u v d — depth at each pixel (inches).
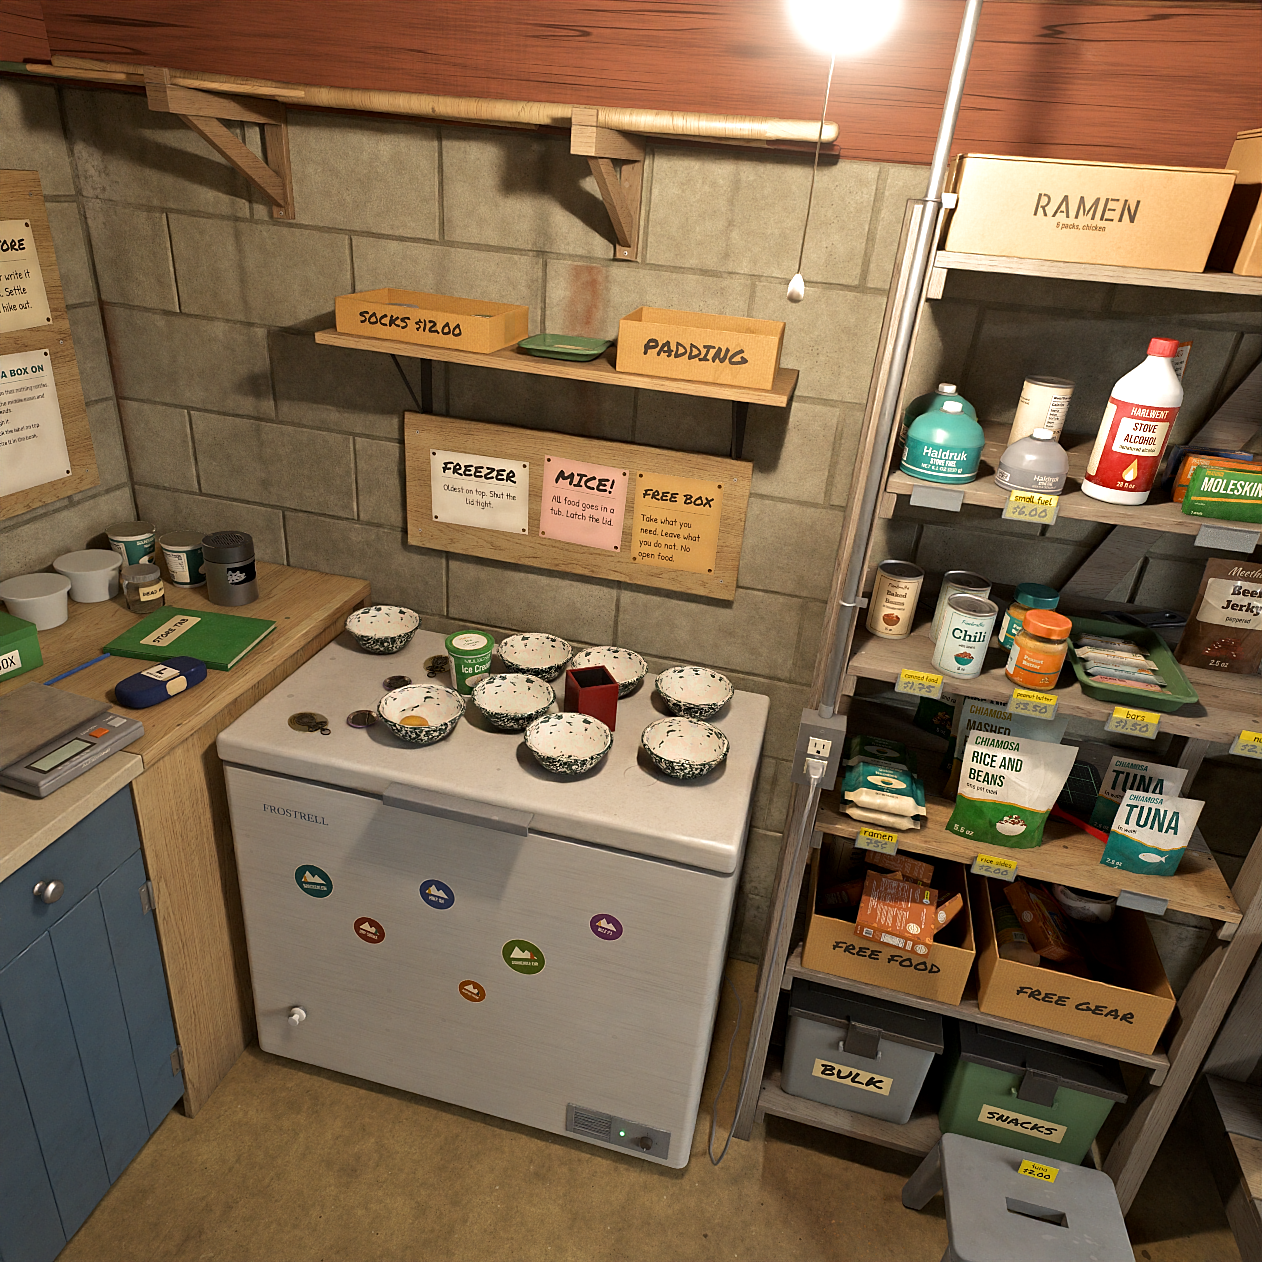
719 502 73.38
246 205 73.94
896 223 63.54
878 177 62.76
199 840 69.27
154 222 76.35
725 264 67.20
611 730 69.64
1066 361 64.62
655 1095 70.31
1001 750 59.72
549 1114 74.19
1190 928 80.74
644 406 72.96
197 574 81.12
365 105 59.49
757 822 87.05
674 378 62.45
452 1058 74.19
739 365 61.27
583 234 68.69
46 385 75.03
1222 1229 74.93
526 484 76.72
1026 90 58.81
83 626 73.84
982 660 56.70
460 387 75.91
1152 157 58.75
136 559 81.35
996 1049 69.84
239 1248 67.55
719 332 60.65
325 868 68.61
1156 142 58.39
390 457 80.16
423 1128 76.36
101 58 71.83
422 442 77.42
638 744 68.61
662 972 64.91
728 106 62.98
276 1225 69.05
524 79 65.29
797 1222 72.13
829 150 57.13
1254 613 58.50
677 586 77.35
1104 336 63.44
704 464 72.41
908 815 61.71
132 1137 68.35
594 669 70.07
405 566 84.42
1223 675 60.01
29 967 55.48
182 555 79.53
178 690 65.71
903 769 67.21
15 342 71.77
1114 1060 69.97
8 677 66.15
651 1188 73.47
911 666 57.64
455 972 69.97
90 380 81.21
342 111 69.13
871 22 59.24
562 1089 72.58
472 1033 72.38
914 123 60.89
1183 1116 81.85
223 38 69.05
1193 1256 72.83
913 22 58.74
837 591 55.51
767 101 62.32
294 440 81.76
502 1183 72.90
